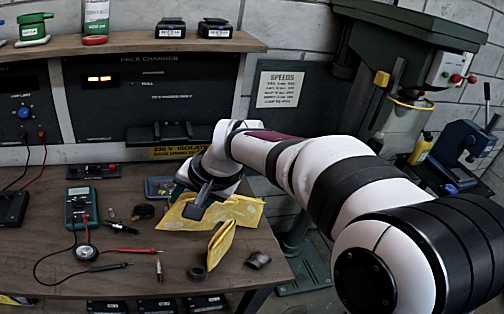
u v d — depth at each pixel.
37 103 0.802
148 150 1.019
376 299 0.093
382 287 0.091
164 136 0.907
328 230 0.153
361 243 0.109
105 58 0.766
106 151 0.984
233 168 0.394
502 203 1.832
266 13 0.914
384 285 0.090
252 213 0.777
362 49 0.872
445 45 0.589
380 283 0.093
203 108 0.949
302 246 1.715
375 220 0.109
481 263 0.080
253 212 0.774
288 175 0.189
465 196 0.117
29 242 0.672
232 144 0.310
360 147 0.174
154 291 0.614
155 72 0.832
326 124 1.294
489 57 1.218
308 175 0.171
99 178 0.938
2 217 0.701
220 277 0.672
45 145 0.911
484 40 0.595
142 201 0.877
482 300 0.081
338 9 0.874
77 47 0.649
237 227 0.826
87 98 0.836
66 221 0.721
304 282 1.481
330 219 0.150
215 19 0.779
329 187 0.152
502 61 1.254
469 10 1.007
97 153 0.982
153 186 0.936
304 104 1.198
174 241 0.759
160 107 0.914
